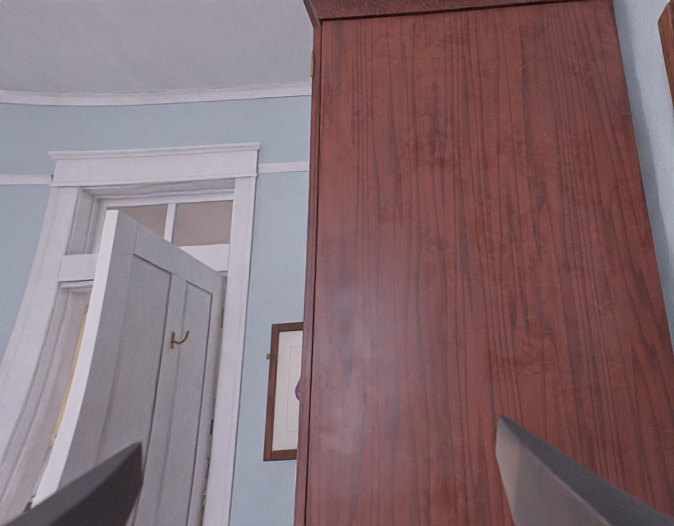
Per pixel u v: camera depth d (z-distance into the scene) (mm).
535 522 104
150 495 1780
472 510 663
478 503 665
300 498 680
